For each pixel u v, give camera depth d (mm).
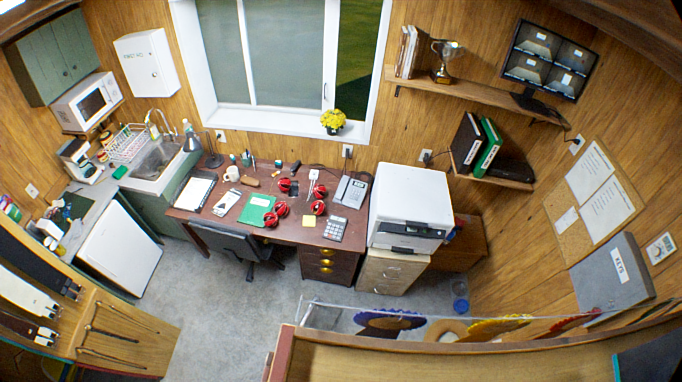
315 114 1846
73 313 745
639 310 513
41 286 593
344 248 1481
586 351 247
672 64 273
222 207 1587
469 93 1123
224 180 1779
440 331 1724
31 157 1090
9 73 752
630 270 570
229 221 1552
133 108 1713
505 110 1321
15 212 737
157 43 1191
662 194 504
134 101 1656
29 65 782
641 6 102
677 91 397
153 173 1776
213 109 1816
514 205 1612
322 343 281
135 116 1779
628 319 553
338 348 277
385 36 1150
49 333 560
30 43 733
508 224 1655
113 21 1134
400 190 1373
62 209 1286
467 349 257
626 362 195
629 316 553
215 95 1800
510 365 253
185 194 1658
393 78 1141
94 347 837
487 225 1965
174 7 1097
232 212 1599
